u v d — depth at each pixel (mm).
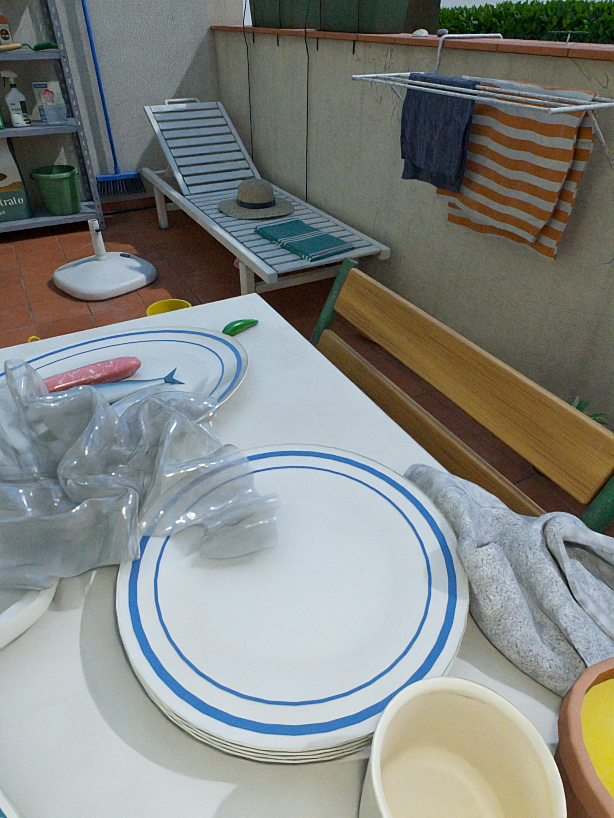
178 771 302
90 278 2451
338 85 2266
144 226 3288
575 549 408
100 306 2399
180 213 3501
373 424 557
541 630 349
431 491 434
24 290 2531
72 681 343
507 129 1448
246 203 2519
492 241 1763
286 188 2964
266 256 2102
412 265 2173
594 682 269
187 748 312
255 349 679
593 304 1504
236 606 362
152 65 3149
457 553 381
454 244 1924
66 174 3000
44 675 346
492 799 275
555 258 1470
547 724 323
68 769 303
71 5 2824
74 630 371
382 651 329
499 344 1869
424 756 293
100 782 298
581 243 1482
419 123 1626
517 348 1801
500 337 1856
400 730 268
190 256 2891
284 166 2910
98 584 401
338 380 623
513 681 344
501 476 511
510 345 1825
